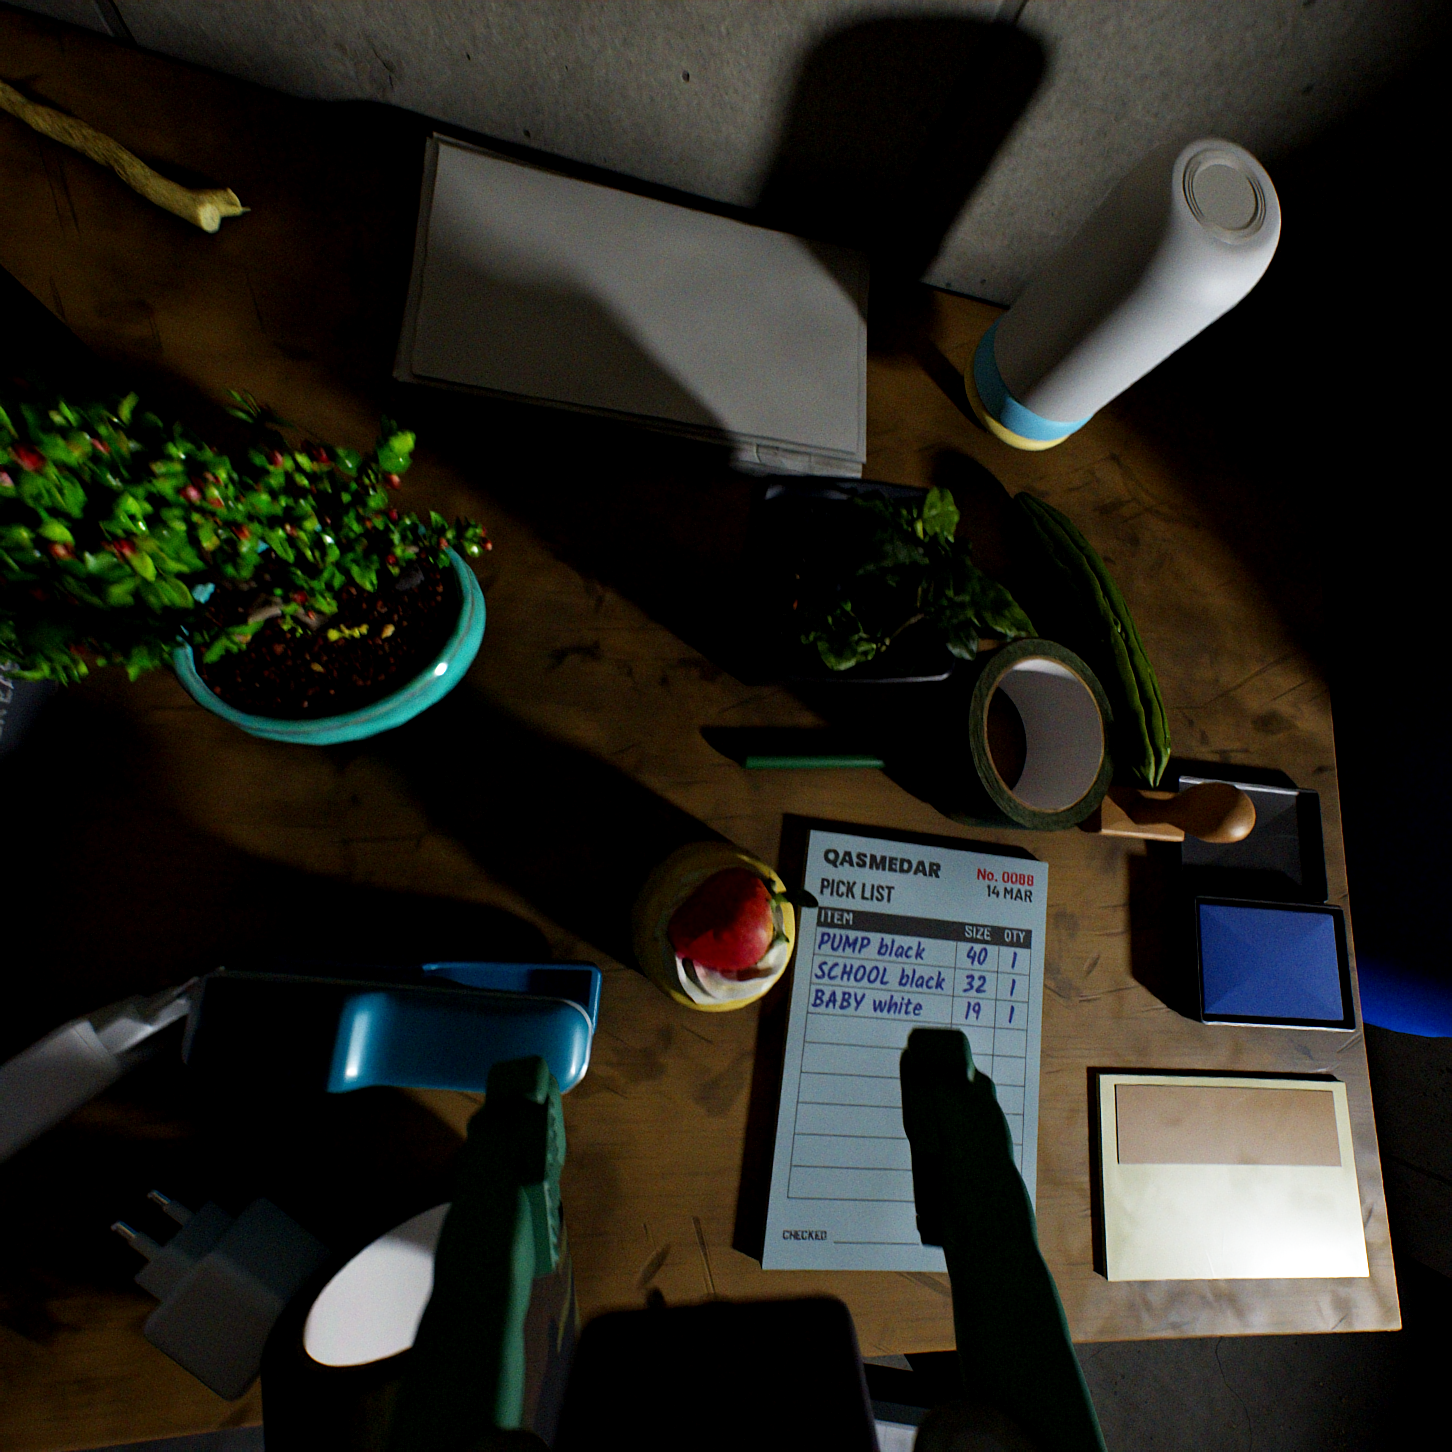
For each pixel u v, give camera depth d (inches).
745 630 12.63
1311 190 14.05
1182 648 16.66
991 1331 4.03
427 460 13.22
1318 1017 15.18
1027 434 14.36
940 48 12.02
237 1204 10.76
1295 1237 14.66
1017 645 12.81
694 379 13.81
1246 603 17.34
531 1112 6.32
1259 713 16.88
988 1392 3.73
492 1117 6.28
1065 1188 13.81
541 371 13.11
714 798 13.45
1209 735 16.43
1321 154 13.39
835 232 15.63
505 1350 4.24
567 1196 11.77
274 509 7.30
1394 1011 23.60
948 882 14.02
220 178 13.20
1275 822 16.31
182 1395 10.31
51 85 12.79
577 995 12.02
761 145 13.84
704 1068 12.61
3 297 9.10
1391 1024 24.92
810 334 14.62
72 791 11.11
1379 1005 23.78
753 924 10.56
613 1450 2.43
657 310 13.87
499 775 12.61
